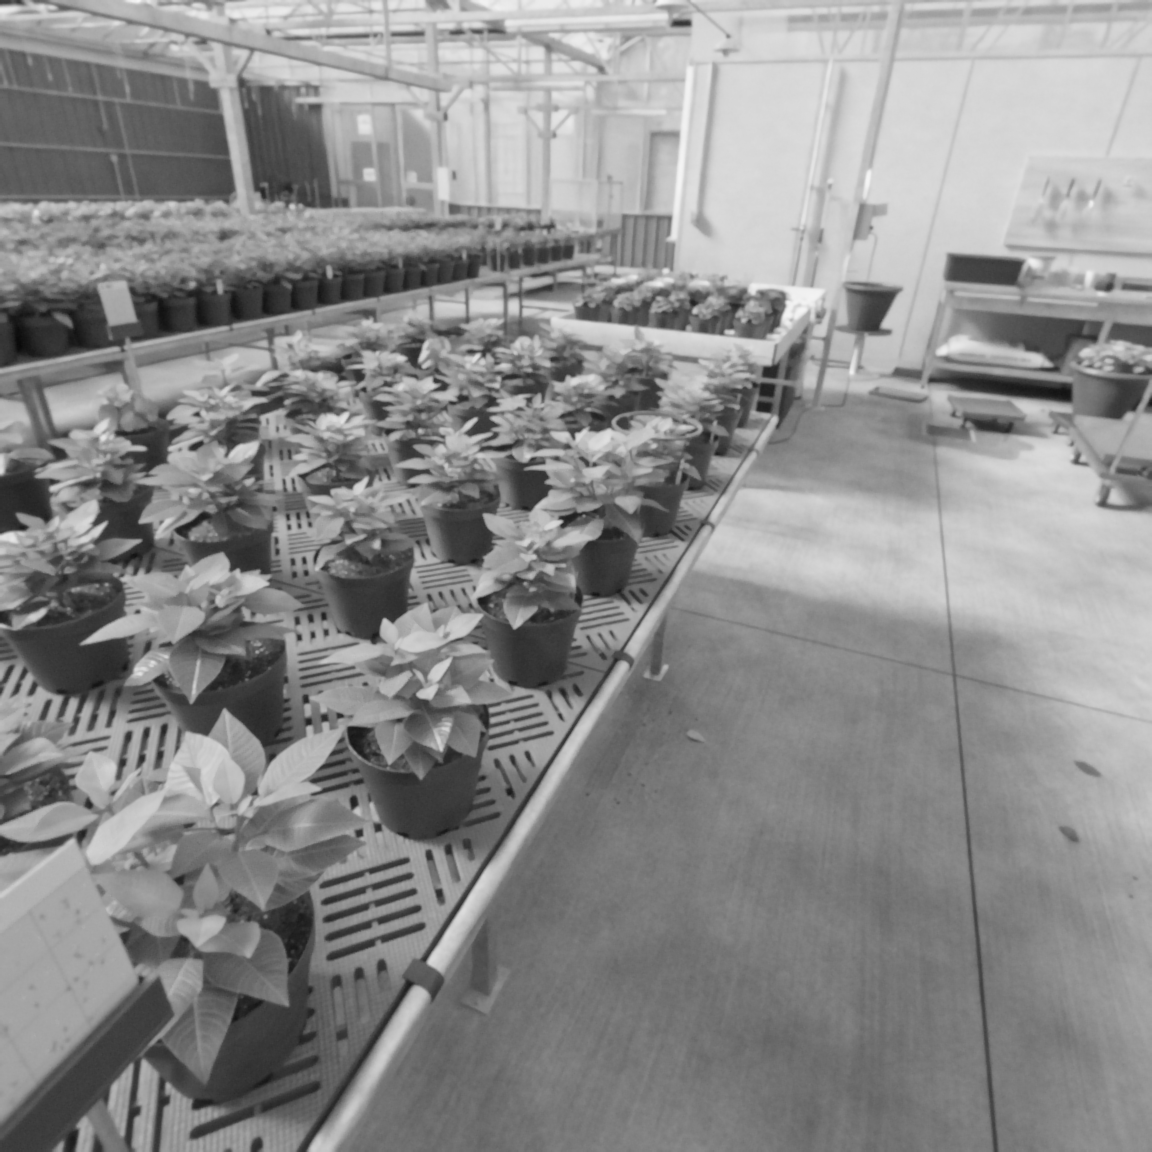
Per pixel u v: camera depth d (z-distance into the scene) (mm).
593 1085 1312
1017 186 5903
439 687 797
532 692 1092
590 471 1171
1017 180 5886
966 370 5979
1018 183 5892
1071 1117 1294
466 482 1436
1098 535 3574
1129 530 3642
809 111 6233
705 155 6686
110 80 13555
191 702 808
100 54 13299
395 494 1195
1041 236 5964
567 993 1459
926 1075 1347
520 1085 1308
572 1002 1443
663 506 1541
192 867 522
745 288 4259
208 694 864
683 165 6793
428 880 794
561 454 1263
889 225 6361
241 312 3693
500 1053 1354
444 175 9152
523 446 1622
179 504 1219
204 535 1261
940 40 11044
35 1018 303
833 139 6251
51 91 12688
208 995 511
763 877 1722
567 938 1565
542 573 1028
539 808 896
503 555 1020
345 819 576
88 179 13573
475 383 2014
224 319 3561
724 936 1583
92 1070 326
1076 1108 1307
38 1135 307
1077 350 5696
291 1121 588
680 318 3928
